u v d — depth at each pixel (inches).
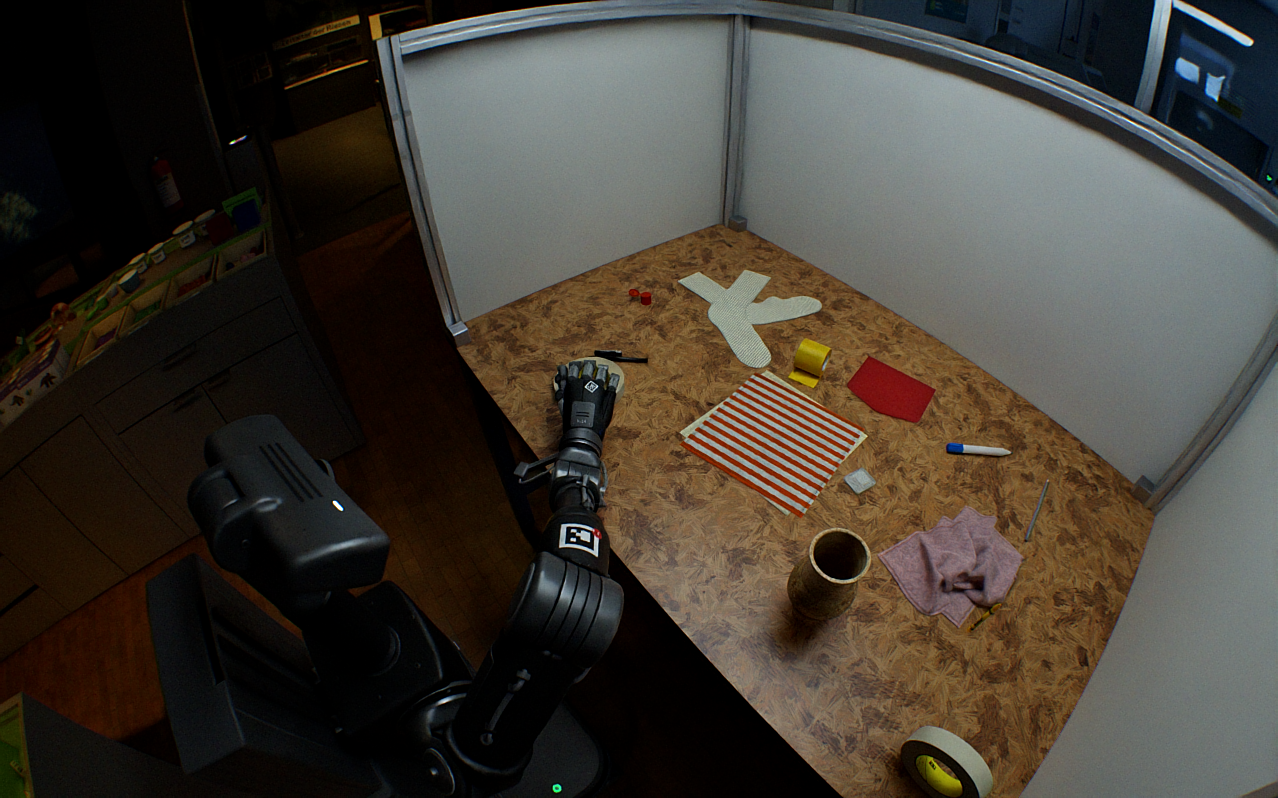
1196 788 6.61
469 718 17.26
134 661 45.82
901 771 20.15
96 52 51.94
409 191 34.44
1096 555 27.45
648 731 48.81
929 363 41.64
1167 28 19.38
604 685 52.57
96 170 176.35
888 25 30.97
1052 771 16.94
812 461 34.49
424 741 18.41
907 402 38.24
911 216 40.40
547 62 35.92
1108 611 24.38
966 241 37.13
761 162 51.25
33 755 10.73
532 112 38.05
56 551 42.68
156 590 14.40
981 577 25.96
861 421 37.07
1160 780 8.77
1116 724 14.87
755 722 49.12
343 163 188.02
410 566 62.54
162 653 12.60
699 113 47.92
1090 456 33.66
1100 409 32.34
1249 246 17.17
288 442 15.38
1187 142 17.64
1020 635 24.50
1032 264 33.02
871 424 36.84
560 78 37.49
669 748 47.42
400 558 63.30
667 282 50.11
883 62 34.57
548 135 40.23
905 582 27.80
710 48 43.58
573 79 38.20
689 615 27.23
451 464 74.67
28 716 12.53
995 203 33.36
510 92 35.83
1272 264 15.93
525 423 37.39
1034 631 24.51
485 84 34.20
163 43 64.64
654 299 48.07
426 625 21.46
